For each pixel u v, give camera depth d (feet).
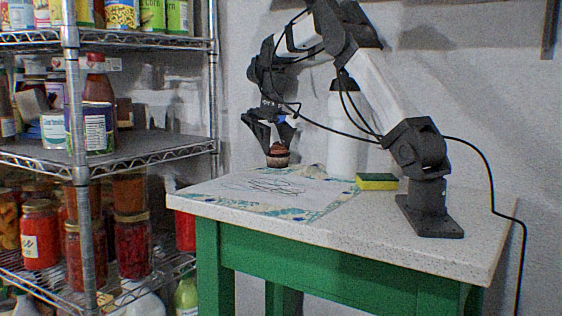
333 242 2.257
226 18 4.134
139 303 3.819
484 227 2.326
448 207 2.658
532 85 2.868
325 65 3.651
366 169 3.597
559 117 2.814
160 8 3.417
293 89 3.858
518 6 2.839
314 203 2.698
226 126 4.338
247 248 2.802
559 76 2.780
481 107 3.054
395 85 2.579
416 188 2.396
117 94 5.180
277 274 2.701
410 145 2.364
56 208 4.170
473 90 3.065
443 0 3.079
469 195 2.914
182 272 3.916
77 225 3.275
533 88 2.867
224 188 3.017
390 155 3.467
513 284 3.118
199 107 4.495
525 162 2.958
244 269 2.844
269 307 3.856
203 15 4.282
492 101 3.011
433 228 2.212
